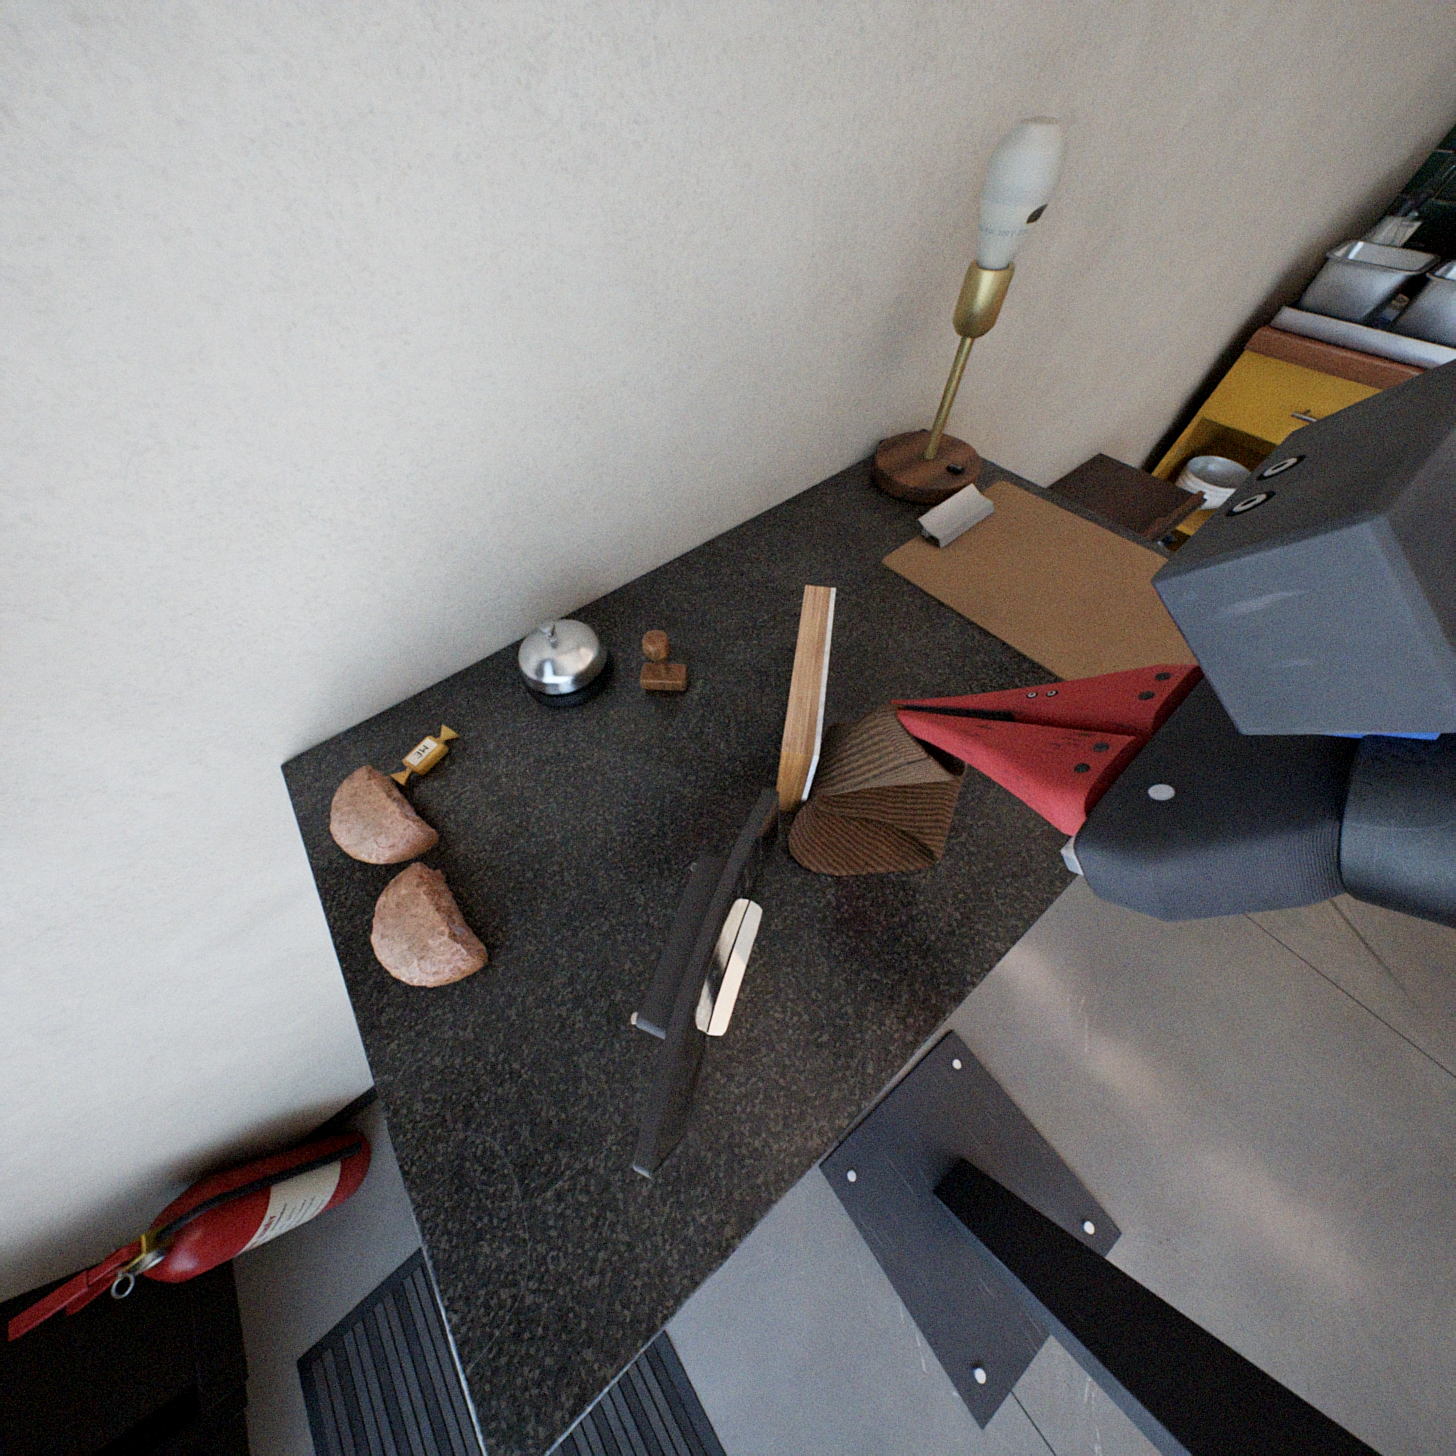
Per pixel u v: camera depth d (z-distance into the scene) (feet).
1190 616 0.328
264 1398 2.954
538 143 0.861
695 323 1.244
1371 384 3.495
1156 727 0.542
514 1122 0.915
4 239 0.628
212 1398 2.808
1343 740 0.395
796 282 1.337
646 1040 0.977
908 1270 3.107
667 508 1.594
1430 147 3.848
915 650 1.487
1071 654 1.444
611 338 1.147
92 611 0.916
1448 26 2.660
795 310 1.393
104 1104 1.877
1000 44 1.240
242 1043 2.166
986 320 1.465
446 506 1.174
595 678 1.419
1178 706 0.554
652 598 1.649
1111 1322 1.814
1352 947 4.023
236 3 0.617
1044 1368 2.905
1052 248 1.894
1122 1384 1.631
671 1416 2.847
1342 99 2.490
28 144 0.598
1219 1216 3.218
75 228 0.652
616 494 1.441
